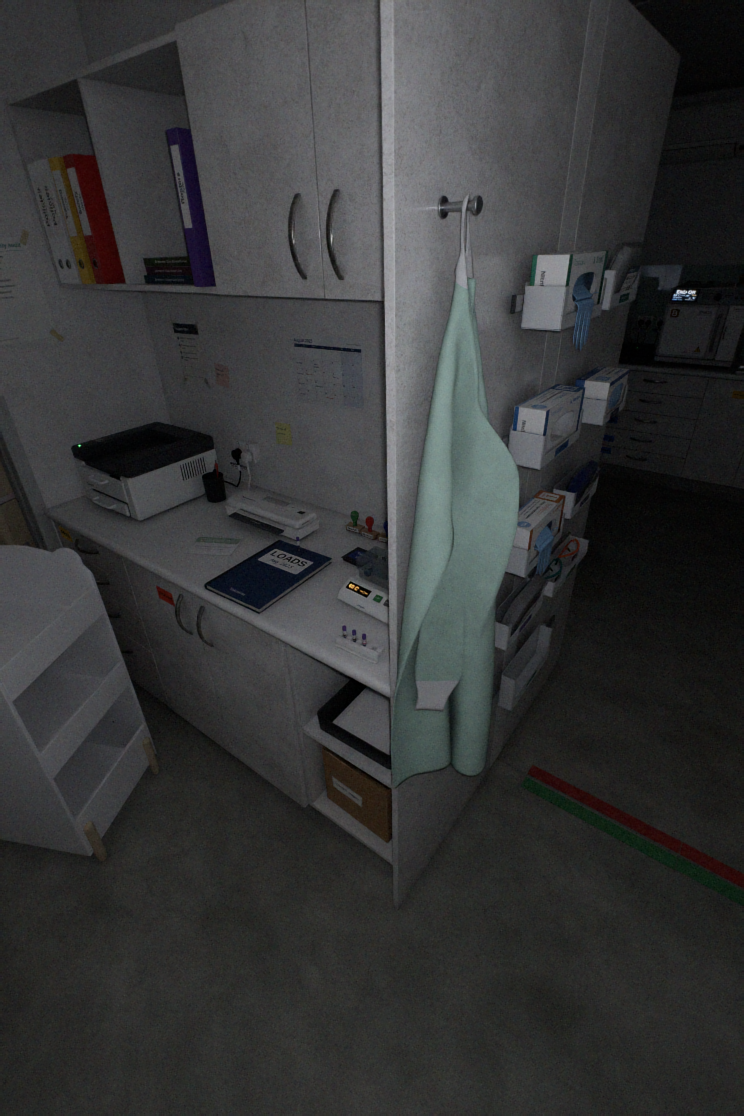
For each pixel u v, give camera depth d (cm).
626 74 112.5
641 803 183.0
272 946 149.1
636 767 195.4
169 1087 124.6
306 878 164.8
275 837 176.5
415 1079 124.5
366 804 156.7
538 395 117.3
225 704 174.2
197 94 110.5
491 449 86.3
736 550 325.4
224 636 153.1
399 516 90.4
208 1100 122.5
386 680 114.2
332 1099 122.0
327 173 100.4
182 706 200.4
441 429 82.5
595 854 168.4
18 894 163.3
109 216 155.8
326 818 180.3
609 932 149.5
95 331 192.4
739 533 343.5
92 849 166.7
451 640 108.1
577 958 144.4
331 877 164.8
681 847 169.4
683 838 172.0
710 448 373.5
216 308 180.0
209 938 151.3
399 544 93.2
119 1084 125.3
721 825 175.4
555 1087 122.6
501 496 89.4
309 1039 131.4
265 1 93.6
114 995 140.4
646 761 197.5
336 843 174.1
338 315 151.0
